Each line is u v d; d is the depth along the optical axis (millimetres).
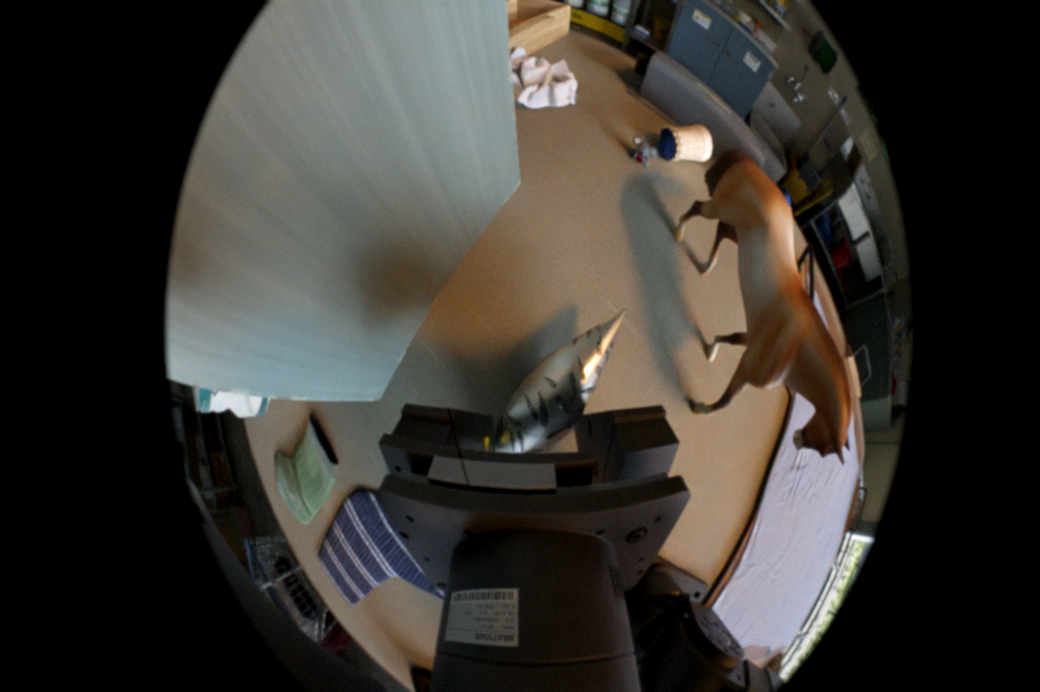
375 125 71
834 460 146
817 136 714
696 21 843
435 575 70
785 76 676
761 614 109
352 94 52
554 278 207
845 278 961
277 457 160
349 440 179
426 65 73
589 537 56
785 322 84
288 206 50
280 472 153
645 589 129
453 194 150
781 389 187
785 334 84
